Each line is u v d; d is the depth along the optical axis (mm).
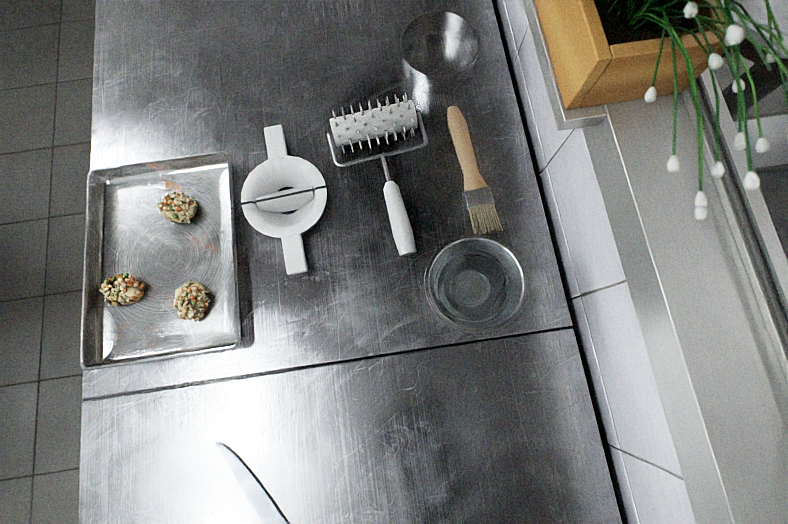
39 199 1465
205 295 526
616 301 442
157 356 497
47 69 1595
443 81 572
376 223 554
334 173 573
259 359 514
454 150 578
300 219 546
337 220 557
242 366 513
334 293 533
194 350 512
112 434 497
